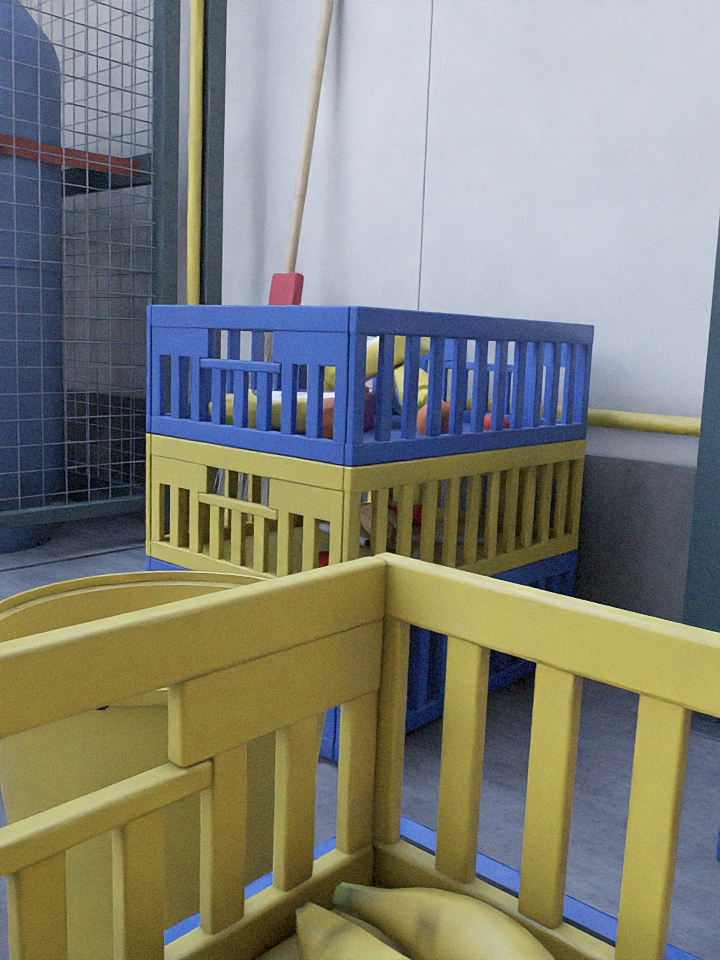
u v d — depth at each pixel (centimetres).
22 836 27.9
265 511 99.6
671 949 40.2
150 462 113.8
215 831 34.3
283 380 95.9
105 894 57.4
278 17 173.3
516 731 107.0
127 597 77.7
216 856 34.5
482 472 108.2
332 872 39.7
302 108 171.1
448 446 102.2
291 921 38.0
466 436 104.6
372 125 159.9
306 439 94.2
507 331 108.3
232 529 103.9
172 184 184.4
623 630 32.5
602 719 111.3
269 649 34.9
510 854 80.9
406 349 95.3
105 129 215.6
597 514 136.3
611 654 32.9
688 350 125.3
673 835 32.3
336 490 92.0
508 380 134.0
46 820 28.8
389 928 35.8
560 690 34.7
